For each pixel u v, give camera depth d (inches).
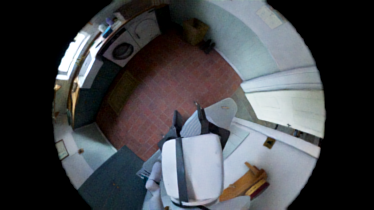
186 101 60.07
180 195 2.55
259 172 8.09
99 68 26.10
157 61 53.44
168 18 41.10
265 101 44.97
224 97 62.28
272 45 15.56
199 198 2.50
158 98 57.84
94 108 42.89
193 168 3.61
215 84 60.18
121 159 43.08
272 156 11.42
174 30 49.23
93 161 26.33
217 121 27.46
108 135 56.88
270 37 12.57
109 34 14.31
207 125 5.28
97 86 34.87
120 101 54.29
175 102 59.43
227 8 12.99
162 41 50.54
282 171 6.08
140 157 63.08
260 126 21.09
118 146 59.53
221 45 46.54
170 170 3.91
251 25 15.19
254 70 42.05
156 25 35.05
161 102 58.46
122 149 51.12
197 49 54.65
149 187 15.11
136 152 62.06
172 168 3.95
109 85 50.01
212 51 55.83
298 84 11.77
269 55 22.37
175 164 4.04
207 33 43.20
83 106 27.40
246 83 53.66
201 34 41.31
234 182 14.41
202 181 3.07
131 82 53.36
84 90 22.94
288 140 8.93
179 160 4.02
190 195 2.70
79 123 26.54
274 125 75.48
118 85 52.00
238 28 23.09
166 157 4.53
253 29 16.72
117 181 25.57
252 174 12.38
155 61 53.29
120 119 56.62
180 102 59.77
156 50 51.62
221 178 2.99
